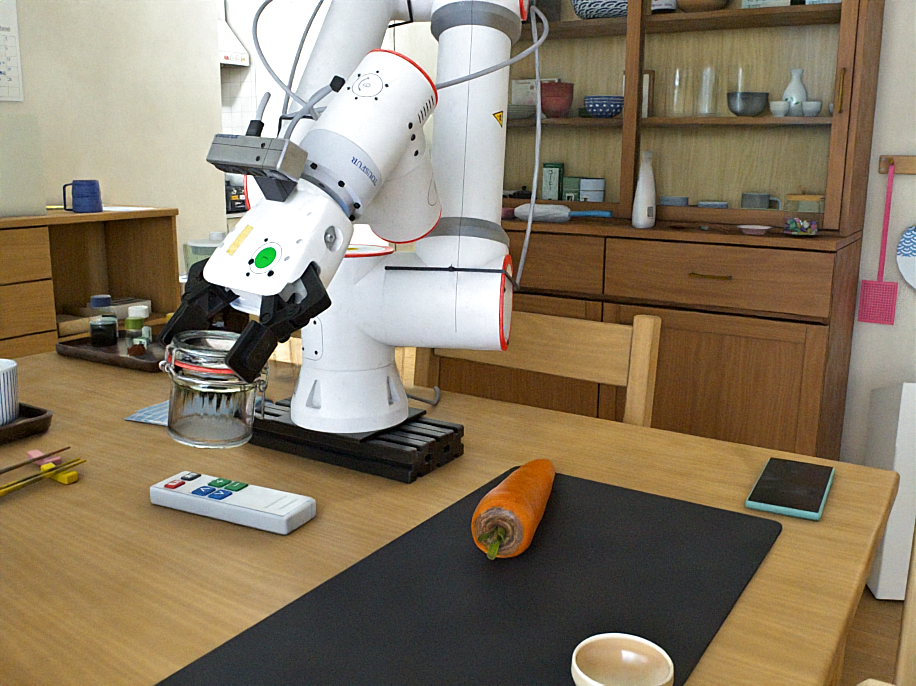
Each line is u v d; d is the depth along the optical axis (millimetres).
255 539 860
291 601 742
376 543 854
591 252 2600
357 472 1042
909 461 2146
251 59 6227
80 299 3420
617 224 2657
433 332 1022
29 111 3153
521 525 792
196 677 625
